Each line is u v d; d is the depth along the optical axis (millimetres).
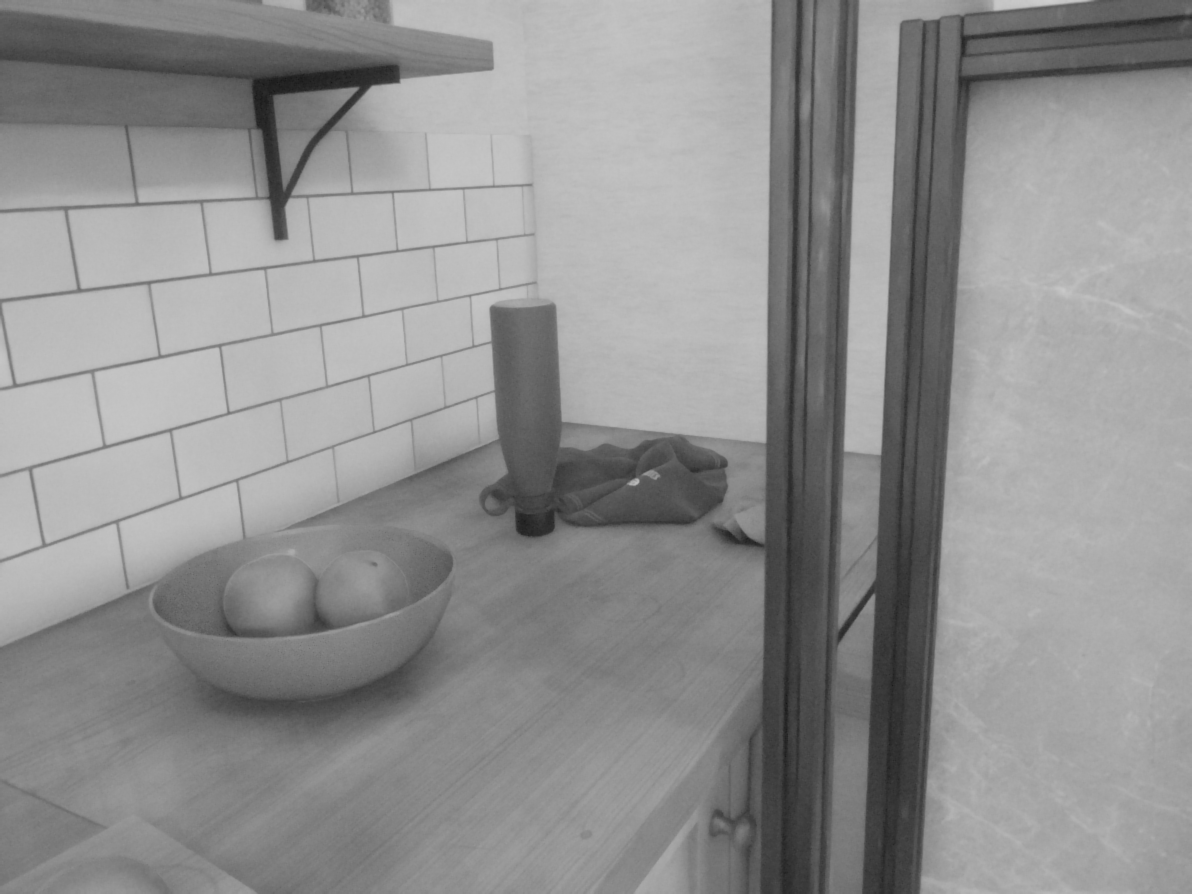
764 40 1341
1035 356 535
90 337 943
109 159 942
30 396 899
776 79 290
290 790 671
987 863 618
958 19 489
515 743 718
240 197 1078
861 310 1363
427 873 586
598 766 686
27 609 916
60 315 915
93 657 871
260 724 754
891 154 1296
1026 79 506
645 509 1144
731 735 747
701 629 885
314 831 628
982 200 530
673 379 1530
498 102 1477
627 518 1149
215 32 764
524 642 872
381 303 1288
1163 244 492
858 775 858
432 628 790
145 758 714
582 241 1550
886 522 568
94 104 933
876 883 628
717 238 1440
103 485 970
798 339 310
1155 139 484
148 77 979
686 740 714
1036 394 539
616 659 836
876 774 609
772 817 352
